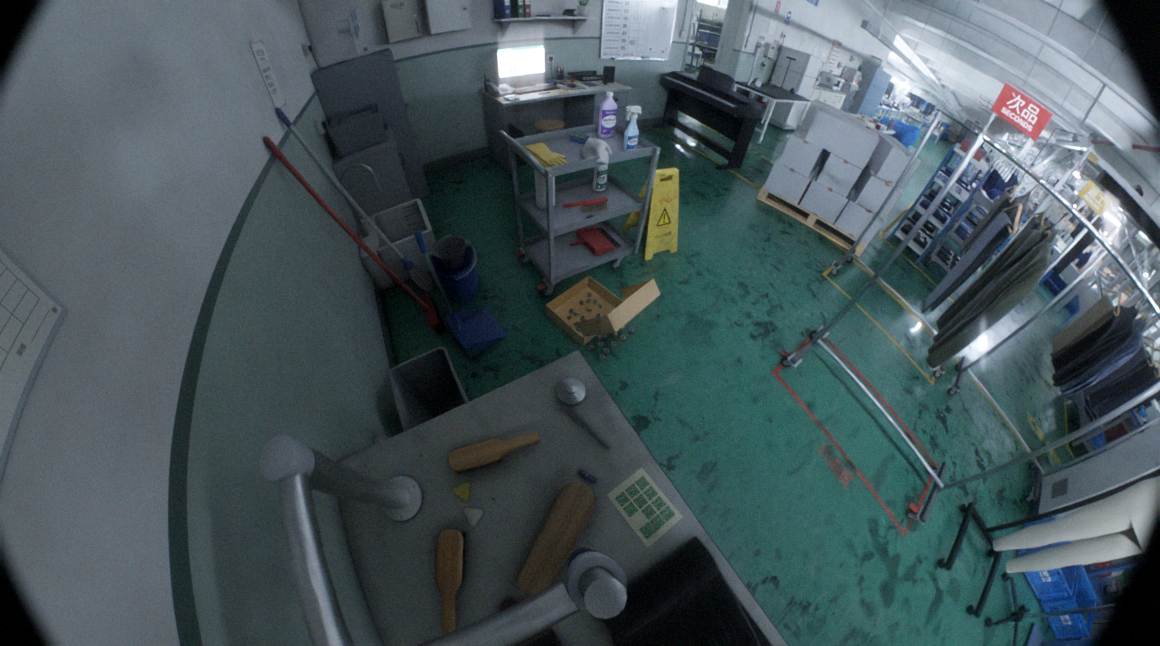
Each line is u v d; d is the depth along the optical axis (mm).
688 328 1833
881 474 1222
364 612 410
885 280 2204
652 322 1857
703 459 1360
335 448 664
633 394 1572
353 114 1795
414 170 2476
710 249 2301
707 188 2909
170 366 263
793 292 2049
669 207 2005
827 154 2533
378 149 1748
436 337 1762
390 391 1345
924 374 1594
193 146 378
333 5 1474
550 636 417
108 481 116
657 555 526
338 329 1020
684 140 3719
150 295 250
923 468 1197
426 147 2825
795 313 1925
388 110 1994
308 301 842
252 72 668
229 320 436
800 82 3836
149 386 216
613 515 578
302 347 708
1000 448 1147
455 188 2802
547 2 2259
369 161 1769
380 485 473
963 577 744
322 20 1512
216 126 466
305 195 1066
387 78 1815
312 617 189
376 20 1742
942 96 3834
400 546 517
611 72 2761
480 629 246
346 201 1633
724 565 504
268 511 347
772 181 2638
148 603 93
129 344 198
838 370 1644
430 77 2341
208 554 200
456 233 2361
